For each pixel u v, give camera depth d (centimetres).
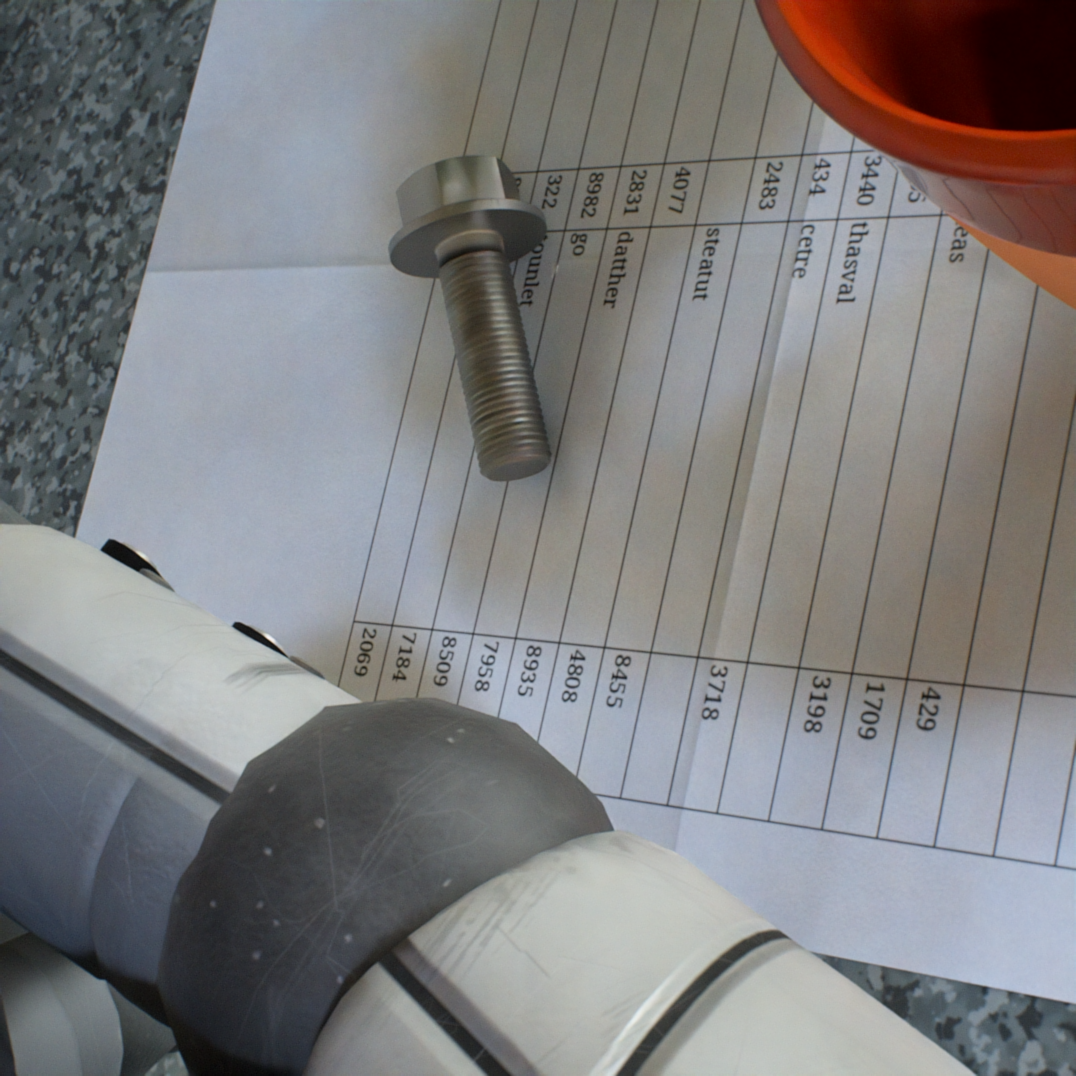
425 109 39.5
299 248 40.4
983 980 28.7
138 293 42.8
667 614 33.3
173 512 40.4
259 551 38.8
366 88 40.5
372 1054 8.6
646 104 36.4
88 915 10.1
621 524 34.3
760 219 34.3
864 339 32.6
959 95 25.6
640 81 36.6
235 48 43.1
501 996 8.5
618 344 35.3
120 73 45.1
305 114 41.3
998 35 26.5
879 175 33.2
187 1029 9.6
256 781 9.6
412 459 37.3
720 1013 8.4
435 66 39.6
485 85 38.7
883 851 30.1
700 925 9.0
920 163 20.6
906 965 29.4
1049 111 27.4
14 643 10.4
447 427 37.0
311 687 10.3
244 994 9.2
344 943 9.1
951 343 31.7
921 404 31.7
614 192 36.3
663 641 33.2
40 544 10.9
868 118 20.9
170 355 41.7
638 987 8.5
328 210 40.2
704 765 32.2
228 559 39.2
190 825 9.7
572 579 34.5
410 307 38.3
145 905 9.7
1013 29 26.8
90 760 10.0
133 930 9.8
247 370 40.3
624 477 34.5
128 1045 15.8
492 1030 8.4
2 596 10.6
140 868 9.7
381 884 9.2
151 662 10.2
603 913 8.9
